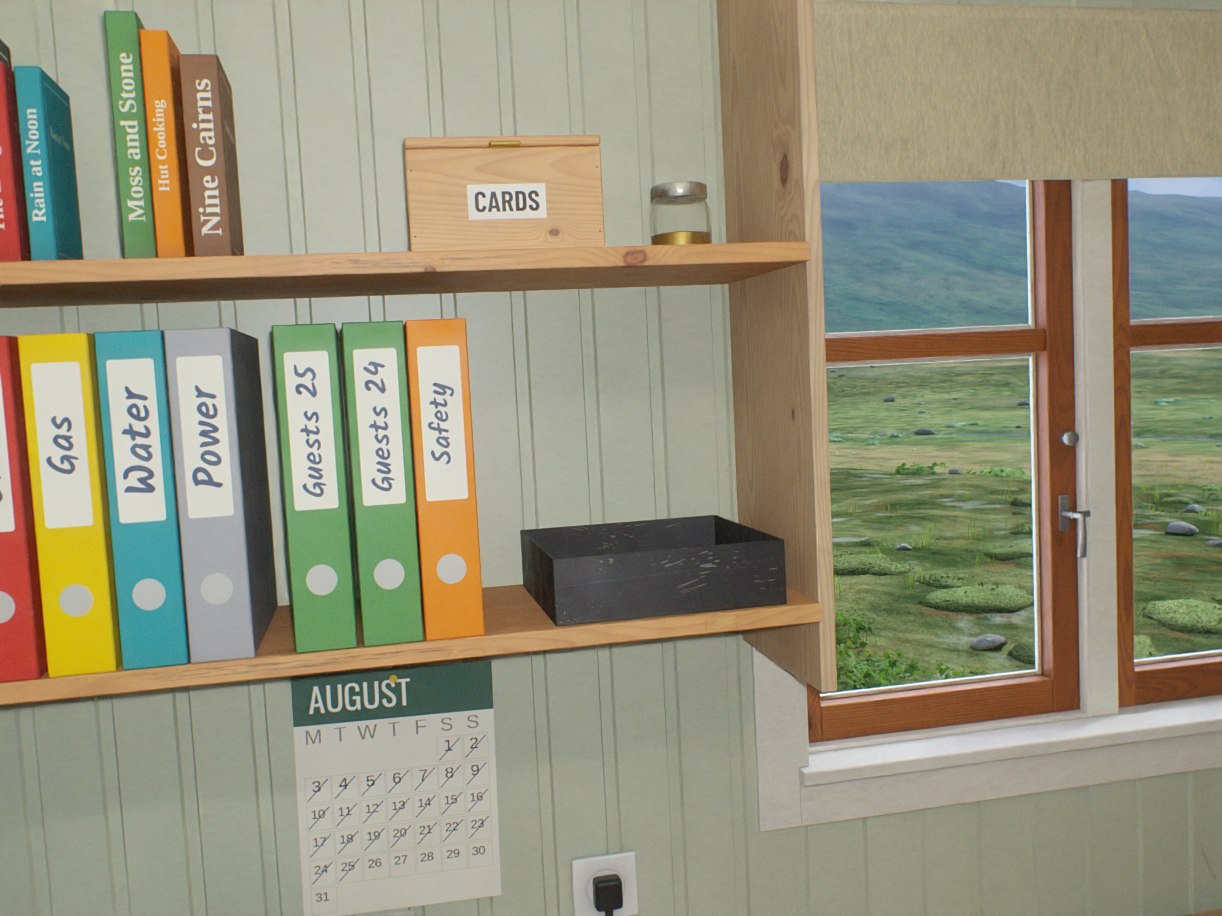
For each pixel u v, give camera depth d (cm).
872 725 159.9
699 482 144.6
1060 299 161.7
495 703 140.9
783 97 121.1
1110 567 163.9
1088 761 159.0
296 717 135.2
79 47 125.7
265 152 130.6
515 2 135.5
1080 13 144.4
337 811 137.0
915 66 139.9
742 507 143.5
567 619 115.2
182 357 104.7
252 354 123.8
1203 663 171.2
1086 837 161.2
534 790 142.7
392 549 110.0
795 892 151.4
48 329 126.9
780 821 149.4
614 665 143.8
